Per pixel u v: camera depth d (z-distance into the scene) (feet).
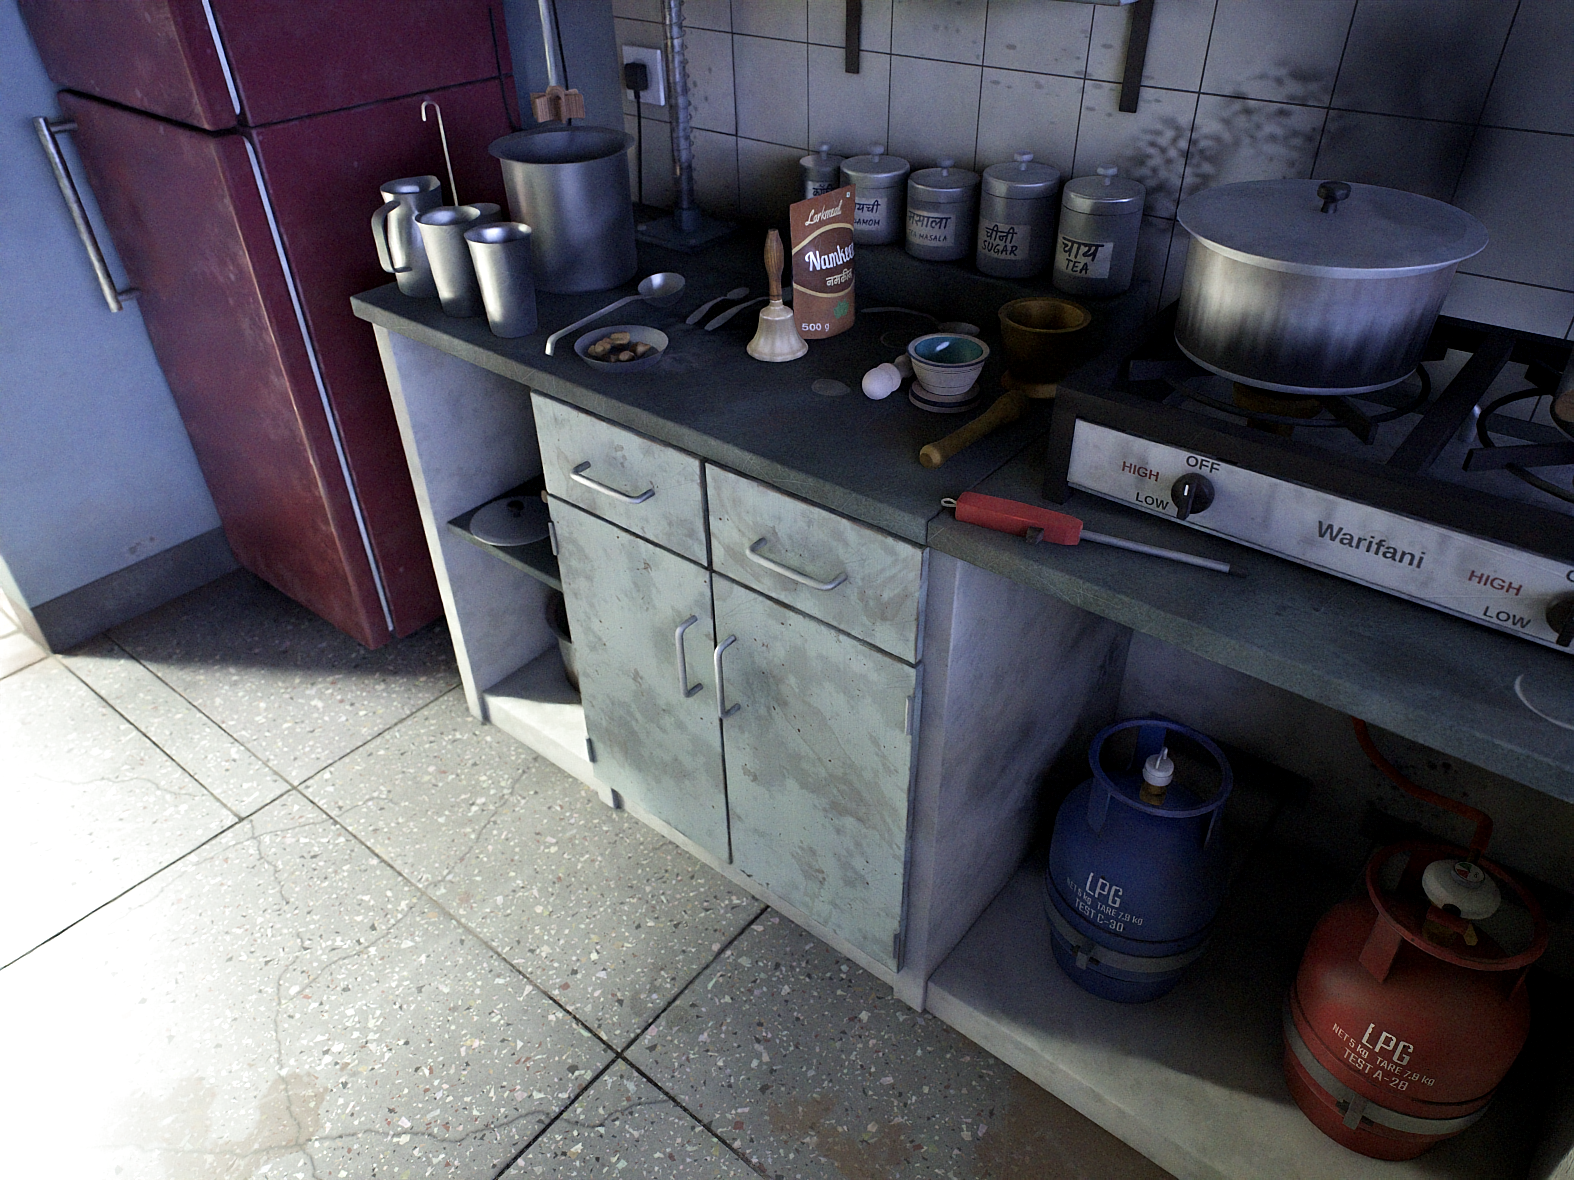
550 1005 5.449
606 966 5.621
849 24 5.234
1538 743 2.844
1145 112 4.583
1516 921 5.247
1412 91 3.977
